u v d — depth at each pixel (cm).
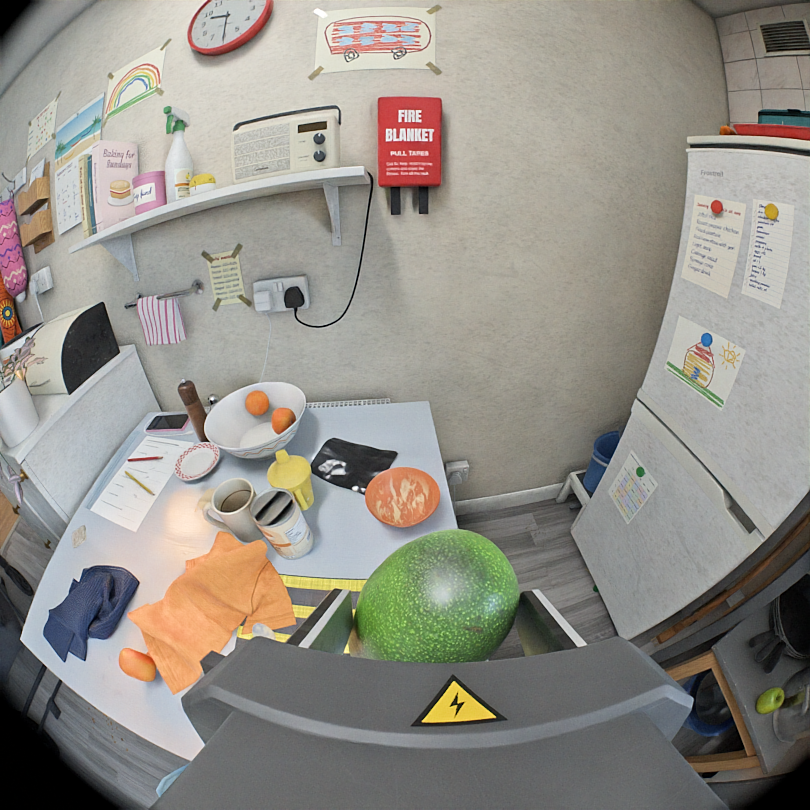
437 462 63.0
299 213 65.7
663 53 45.6
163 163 49.7
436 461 63.2
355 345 85.3
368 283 77.4
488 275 80.7
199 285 68.2
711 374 50.3
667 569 56.3
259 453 54.1
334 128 47.4
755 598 31.3
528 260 79.9
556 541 114.3
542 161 66.5
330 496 53.9
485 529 122.8
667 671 44.1
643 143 63.9
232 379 84.3
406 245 74.0
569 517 124.8
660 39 42.5
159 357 76.0
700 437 53.2
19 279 38.6
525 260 79.8
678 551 54.2
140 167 47.6
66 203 41.1
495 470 119.8
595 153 65.7
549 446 117.9
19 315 48.7
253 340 79.6
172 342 66.9
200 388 83.9
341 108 54.4
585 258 81.3
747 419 40.2
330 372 88.3
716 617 61.4
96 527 33.6
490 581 8.7
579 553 107.3
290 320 78.8
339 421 74.4
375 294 79.1
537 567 104.1
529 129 61.8
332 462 59.7
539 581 98.4
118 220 45.0
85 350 48.9
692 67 46.5
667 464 63.6
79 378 46.2
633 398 113.3
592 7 39.5
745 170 30.8
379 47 46.8
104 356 56.9
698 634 44.1
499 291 83.3
